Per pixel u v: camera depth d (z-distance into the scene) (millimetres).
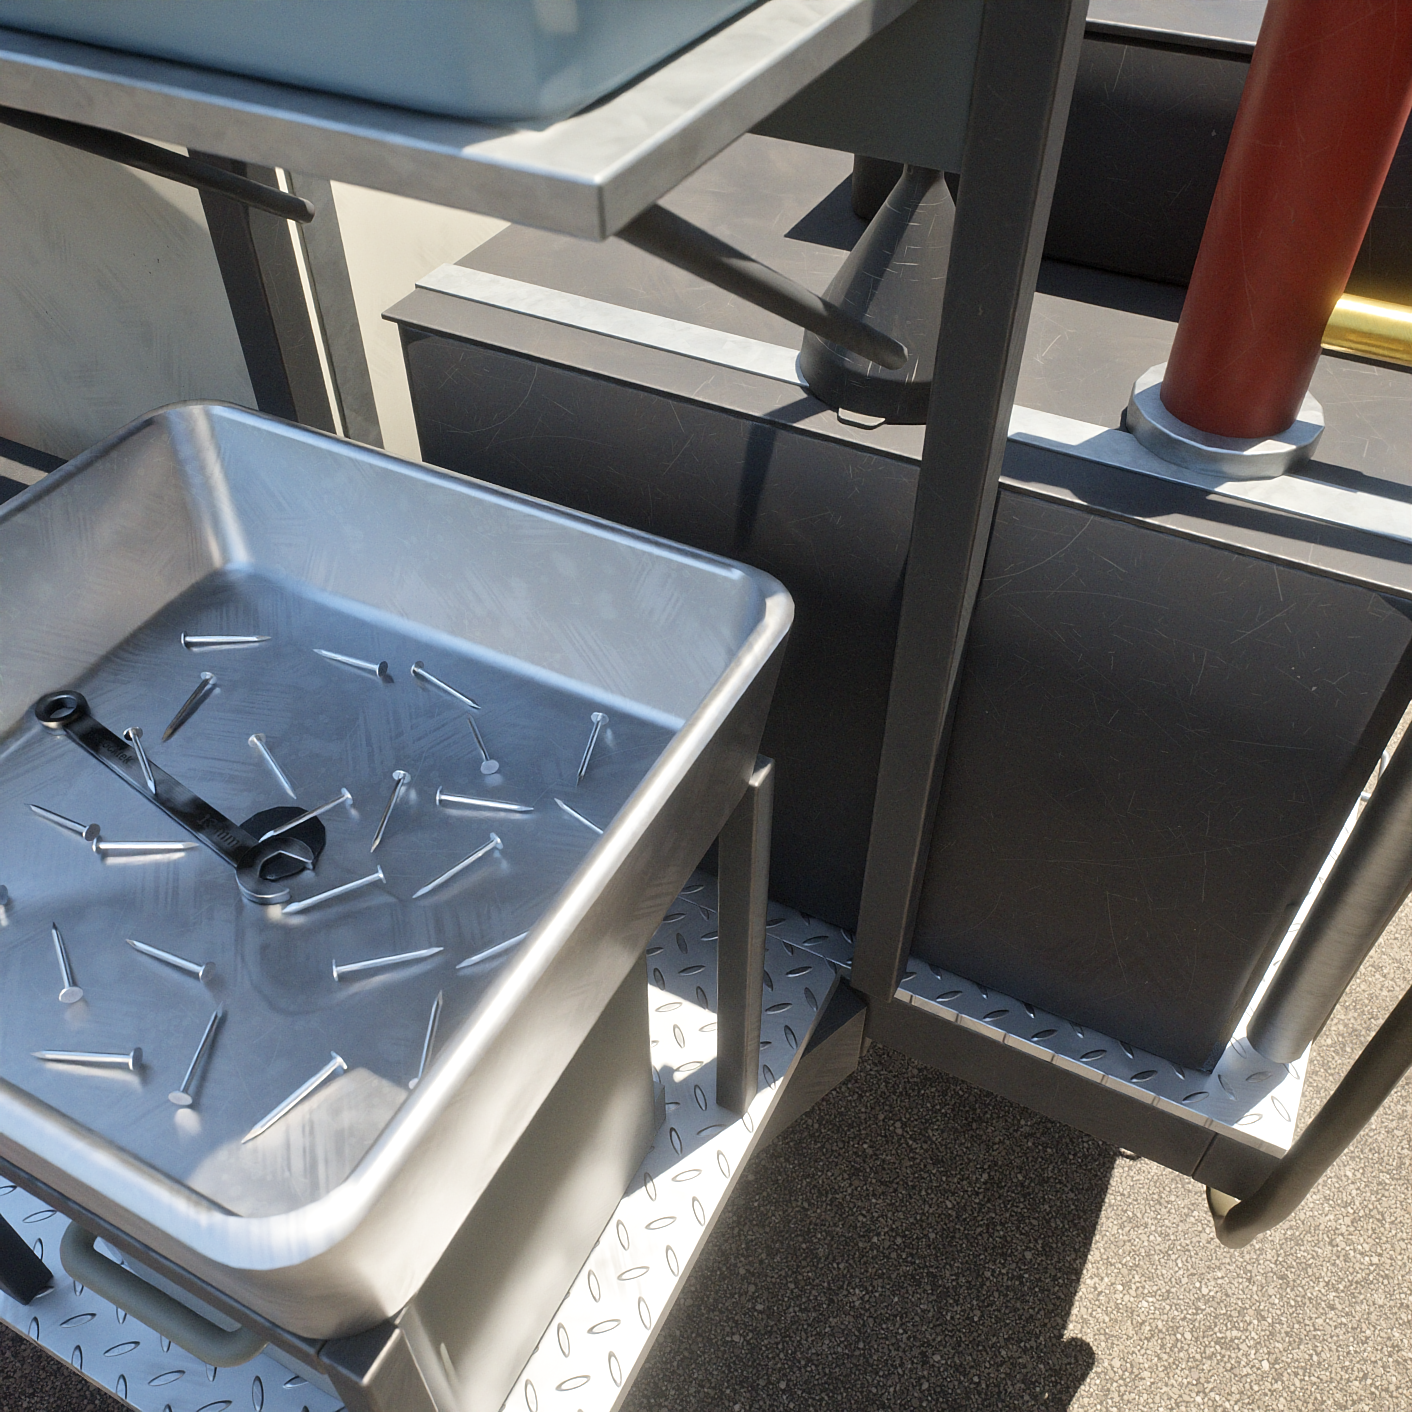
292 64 304
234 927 504
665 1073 804
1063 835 724
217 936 501
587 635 580
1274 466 591
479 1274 569
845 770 775
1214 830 670
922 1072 1359
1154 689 631
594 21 289
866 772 767
